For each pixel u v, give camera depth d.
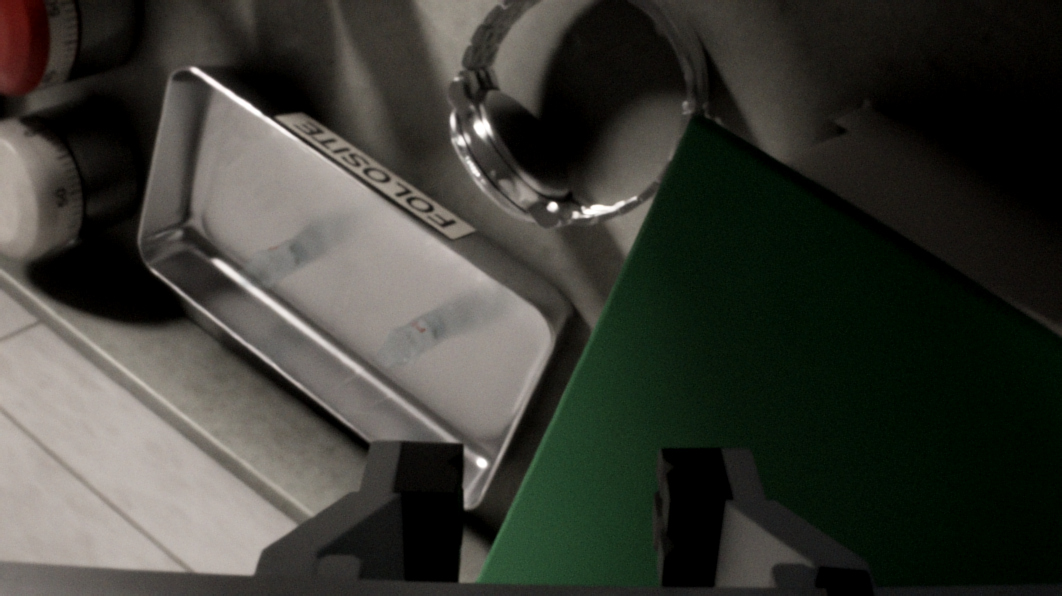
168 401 0.485
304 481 0.474
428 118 0.423
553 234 0.413
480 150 0.357
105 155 0.495
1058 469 0.225
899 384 0.237
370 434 0.461
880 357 0.237
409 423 0.471
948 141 0.330
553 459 0.292
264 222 0.483
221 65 0.454
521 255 0.424
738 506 0.167
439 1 0.402
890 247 0.227
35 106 0.539
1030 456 0.227
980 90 0.320
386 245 0.453
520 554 0.310
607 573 0.297
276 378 0.517
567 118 0.393
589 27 0.376
